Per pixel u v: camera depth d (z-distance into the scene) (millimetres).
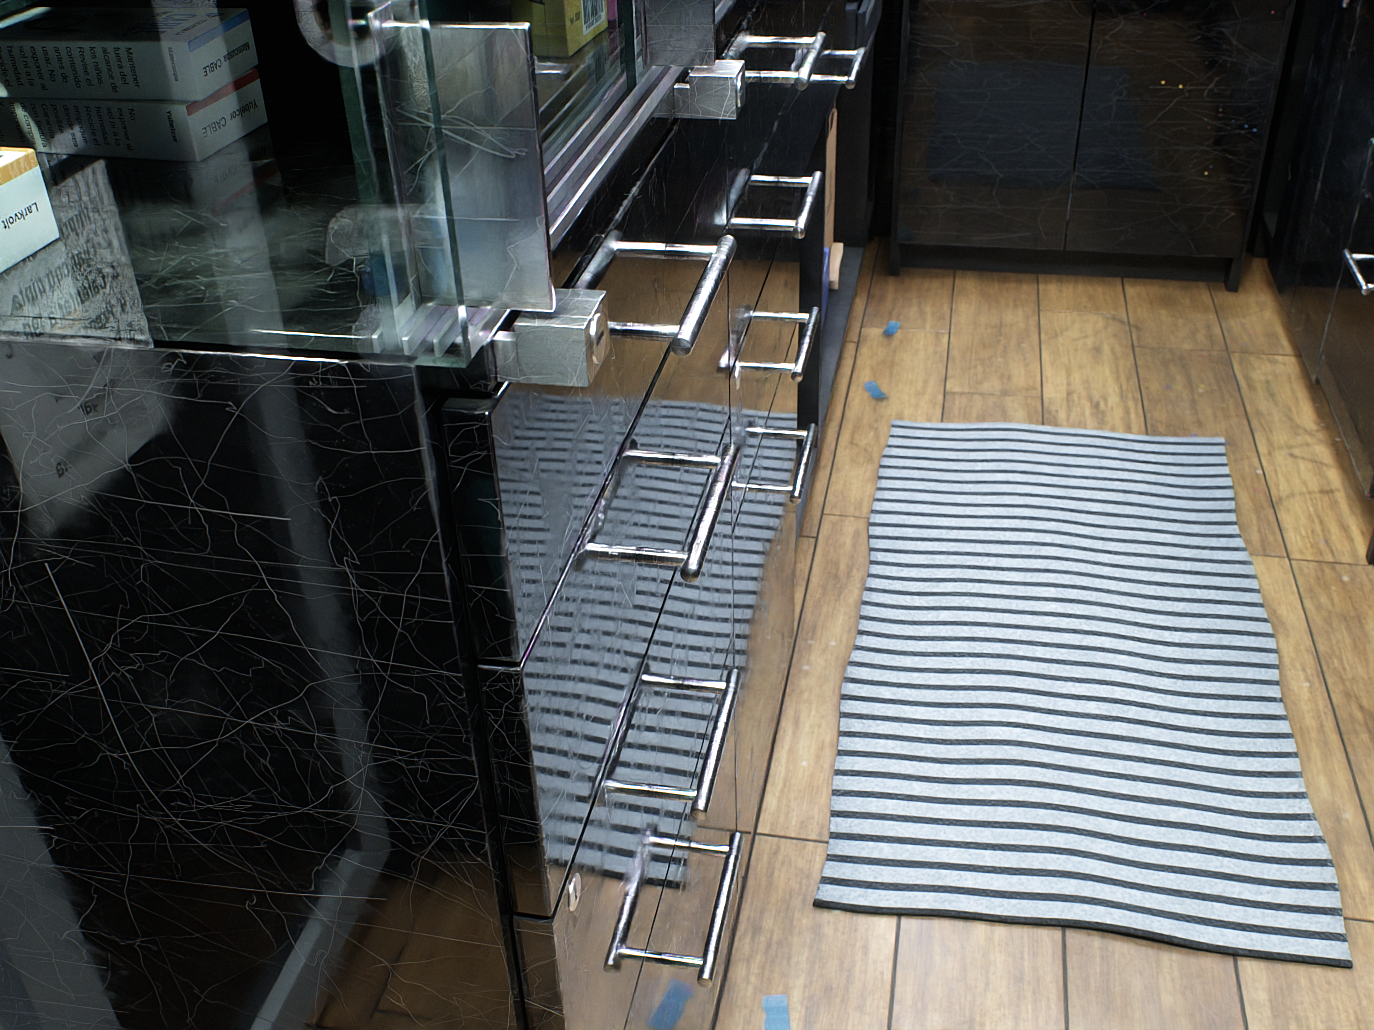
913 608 1676
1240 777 1416
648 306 677
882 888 1307
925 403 2126
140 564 508
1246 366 2196
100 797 587
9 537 513
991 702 1526
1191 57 2221
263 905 605
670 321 732
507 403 472
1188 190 2336
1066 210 2395
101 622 528
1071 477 1918
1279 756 1440
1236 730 1476
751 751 1242
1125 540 1785
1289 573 1722
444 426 460
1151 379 2169
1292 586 1699
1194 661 1575
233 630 517
